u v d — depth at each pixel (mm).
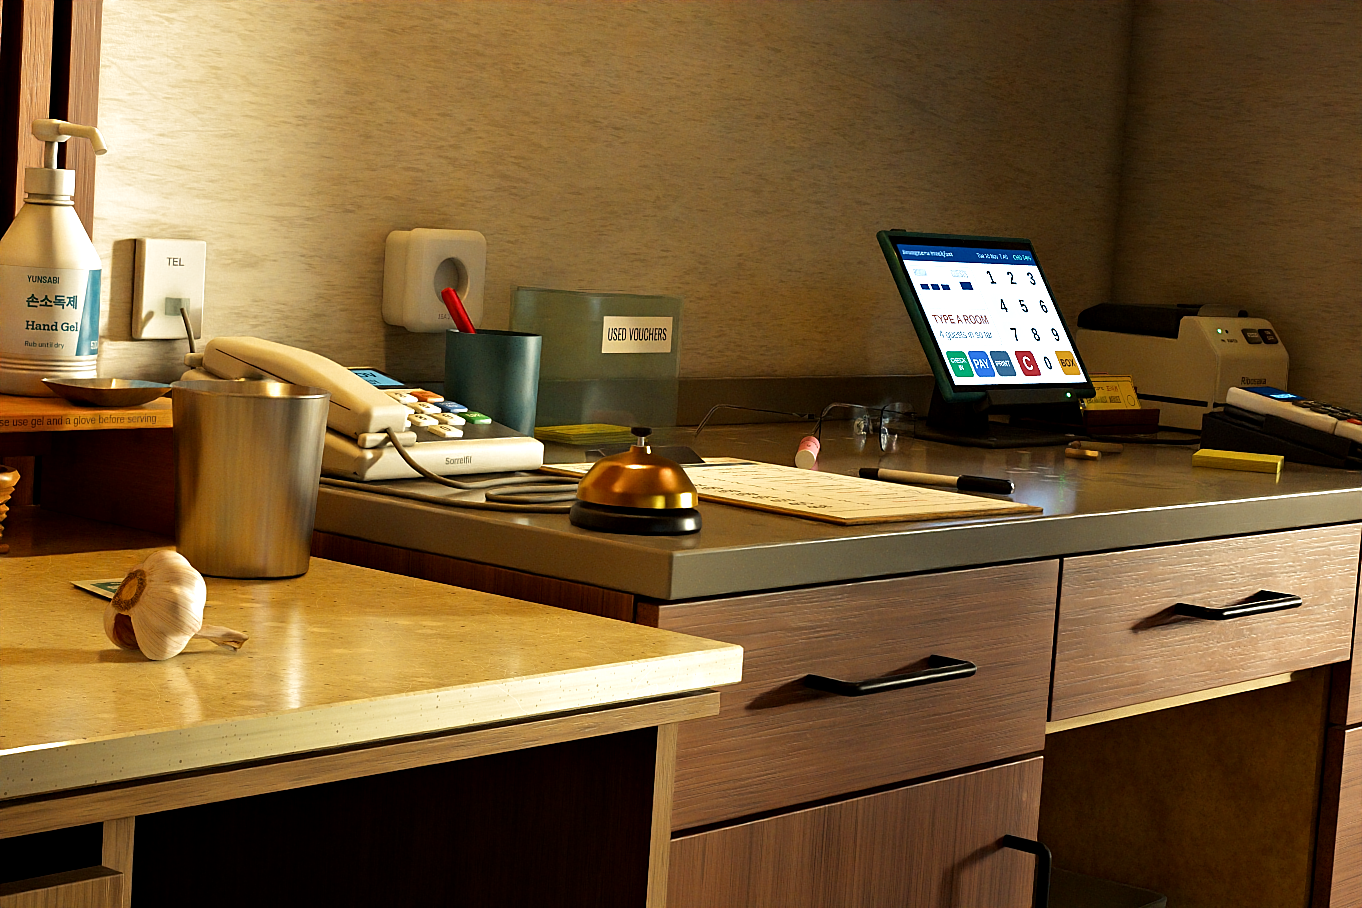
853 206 2588
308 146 2035
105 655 1323
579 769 1540
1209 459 2347
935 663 1791
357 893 1668
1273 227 2849
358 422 1785
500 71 2188
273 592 1555
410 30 2104
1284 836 2346
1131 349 2767
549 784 1556
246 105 1983
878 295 2637
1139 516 1976
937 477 2022
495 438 1899
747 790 1653
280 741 1217
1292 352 2839
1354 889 2369
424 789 1626
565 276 2278
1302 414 2458
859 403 2610
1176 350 2728
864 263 2613
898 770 1781
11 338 1702
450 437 1868
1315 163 2815
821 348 2574
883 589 1743
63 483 1831
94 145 1688
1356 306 2789
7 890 1146
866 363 2635
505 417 2023
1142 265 2956
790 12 2476
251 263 2004
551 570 1618
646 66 2328
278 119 2009
